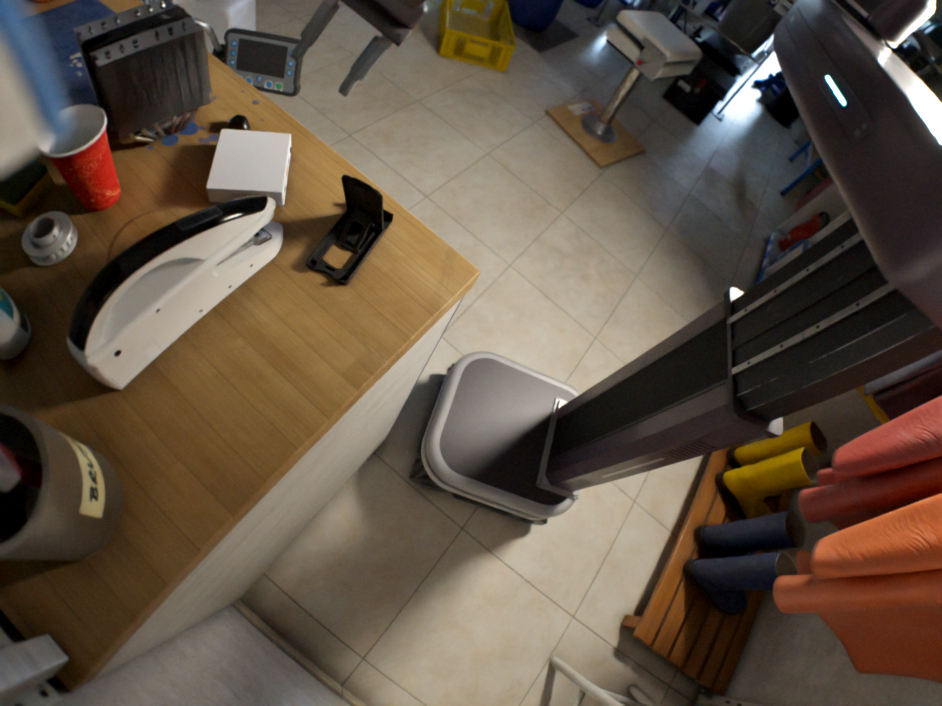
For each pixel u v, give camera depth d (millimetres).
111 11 554
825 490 816
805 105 301
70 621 278
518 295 1719
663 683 1238
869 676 818
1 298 306
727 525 1281
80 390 361
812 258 554
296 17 2090
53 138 58
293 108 1789
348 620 1083
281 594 1060
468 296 1644
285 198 525
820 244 546
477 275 566
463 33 2171
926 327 368
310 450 454
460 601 1190
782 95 3455
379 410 708
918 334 378
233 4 1493
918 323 375
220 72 585
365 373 464
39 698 232
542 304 1737
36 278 384
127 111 416
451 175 1890
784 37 357
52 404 346
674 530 1491
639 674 1233
